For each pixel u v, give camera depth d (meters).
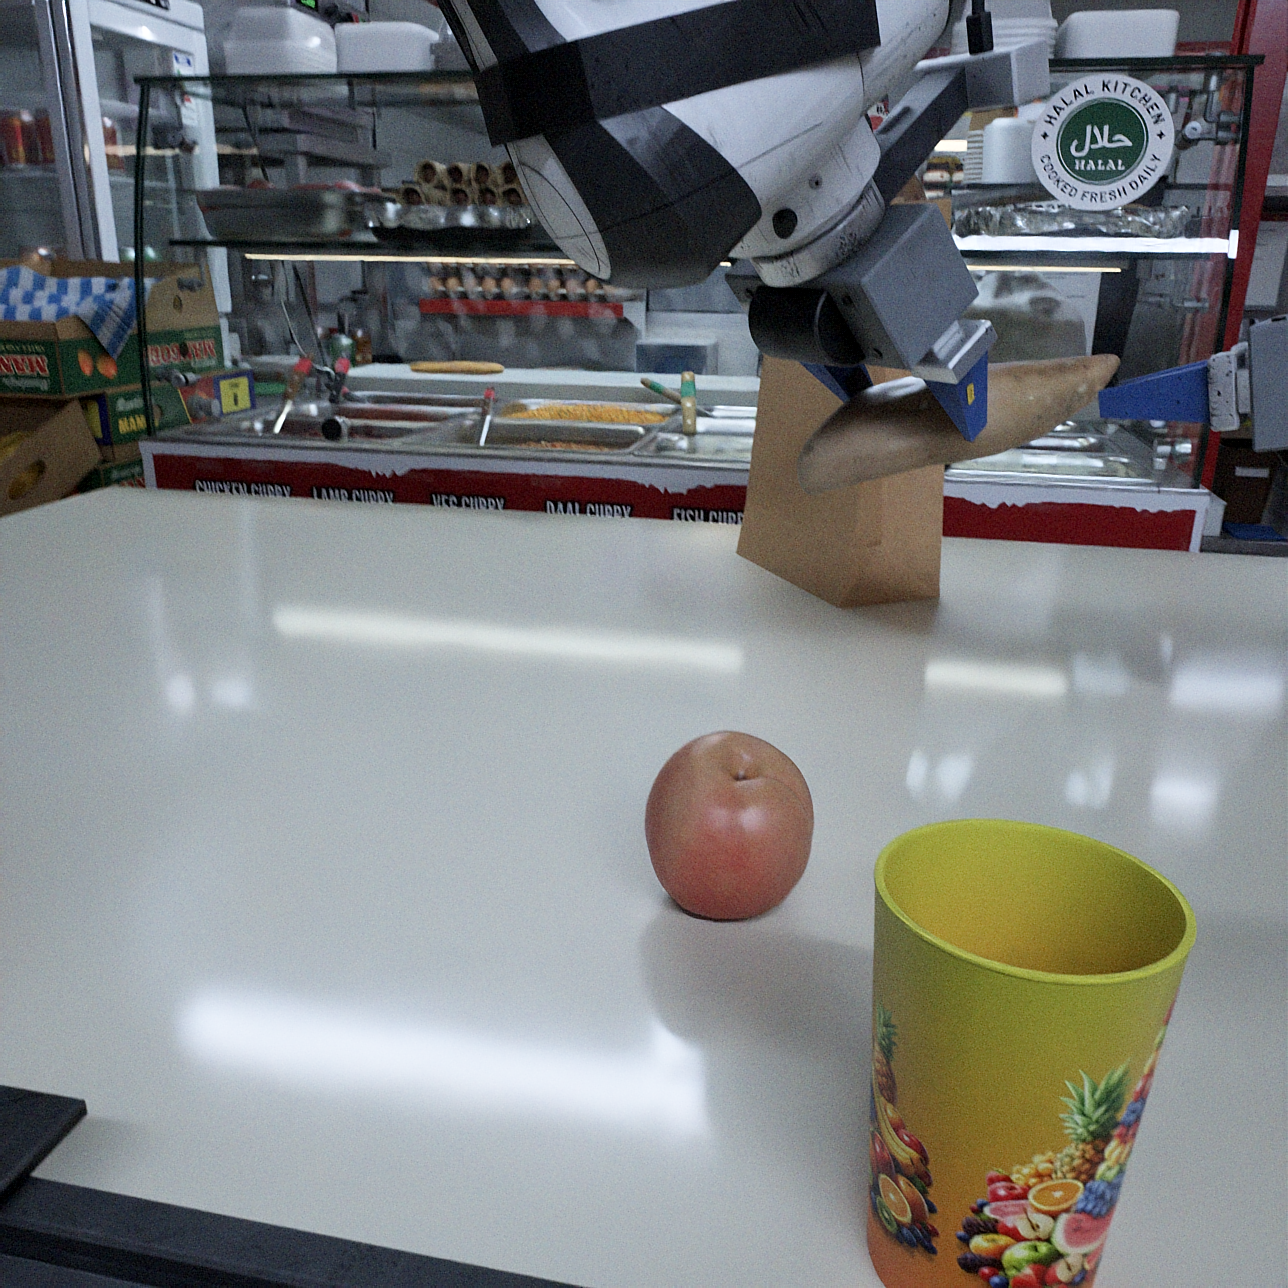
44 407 1.626
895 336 0.540
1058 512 1.360
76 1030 0.433
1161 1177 0.371
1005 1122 0.282
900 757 0.682
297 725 0.716
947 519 1.391
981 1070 0.279
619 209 0.391
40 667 0.808
